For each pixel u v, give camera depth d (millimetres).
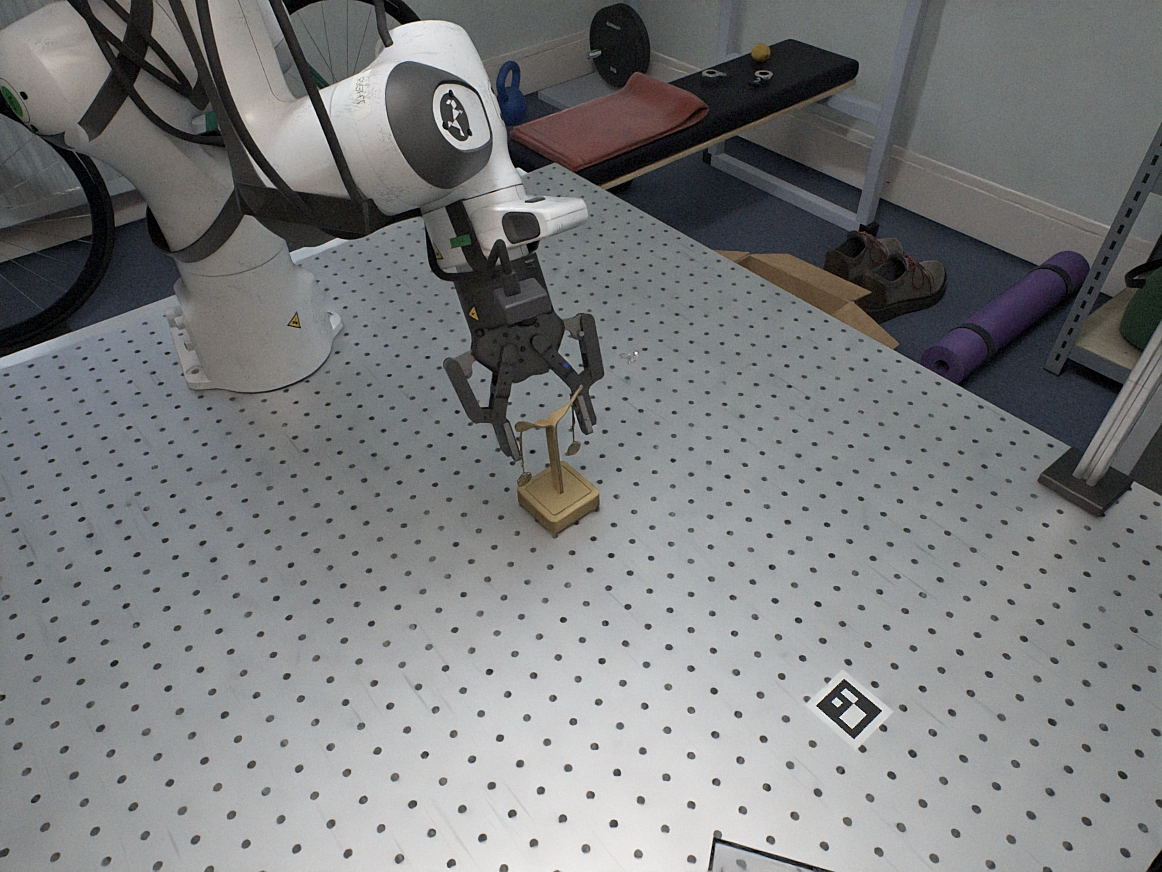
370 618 709
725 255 1984
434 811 592
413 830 583
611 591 724
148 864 571
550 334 720
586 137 1997
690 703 647
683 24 3036
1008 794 595
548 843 575
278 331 901
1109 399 1975
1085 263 2218
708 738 627
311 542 770
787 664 671
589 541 765
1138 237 2168
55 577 747
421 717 643
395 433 874
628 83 2187
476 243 652
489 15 3085
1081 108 2140
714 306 1030
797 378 928
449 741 629
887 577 731
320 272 1100
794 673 665
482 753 621
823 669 667
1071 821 582
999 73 2256
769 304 1031
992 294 2293
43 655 690
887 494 801
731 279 1072
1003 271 2373
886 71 2503
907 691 652
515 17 3159
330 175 576
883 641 685
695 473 825
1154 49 1968
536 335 708
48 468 845
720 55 2631
